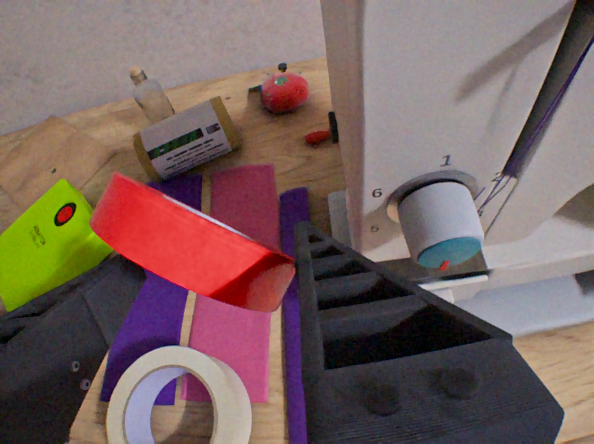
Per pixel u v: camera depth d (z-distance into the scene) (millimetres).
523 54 68
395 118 84
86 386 77
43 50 472
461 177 104
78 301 83
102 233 93
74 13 431
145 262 87
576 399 217
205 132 373
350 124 110
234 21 470
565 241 202
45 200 386
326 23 142
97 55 494
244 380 275
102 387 289
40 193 453
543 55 68
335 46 117
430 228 100
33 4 408
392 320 54
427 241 99
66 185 393
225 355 289
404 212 110
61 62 495
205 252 90
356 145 100
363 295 66
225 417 226
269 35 492
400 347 56
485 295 252
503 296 249
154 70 529
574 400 217
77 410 73
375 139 91
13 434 53
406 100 79
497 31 64
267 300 105
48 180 465
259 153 415
